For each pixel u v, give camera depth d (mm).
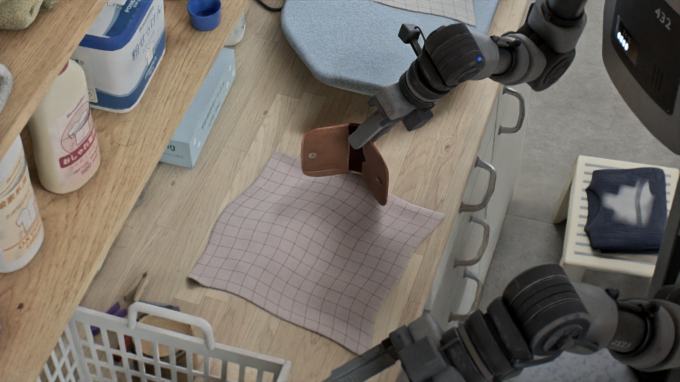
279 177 2203
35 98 1344
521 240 3179
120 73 1718
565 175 3332
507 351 1285
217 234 2111
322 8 2388
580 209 2950
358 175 2204
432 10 2380
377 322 1985
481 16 2370
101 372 1796
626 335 1376
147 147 1723
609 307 1334
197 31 1889
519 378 2584
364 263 2068
